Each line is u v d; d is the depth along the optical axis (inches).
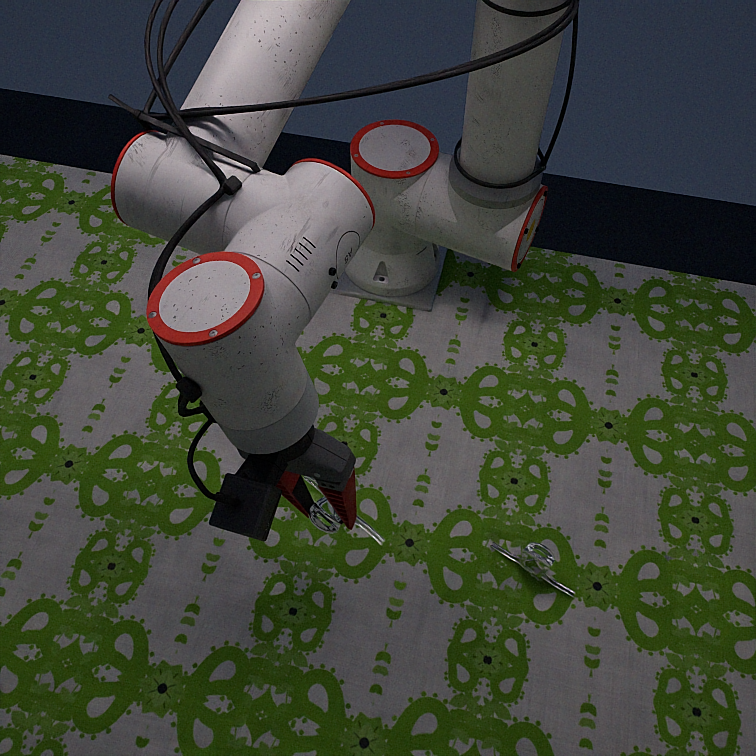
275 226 19.83
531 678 31.04
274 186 20.69
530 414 38.52
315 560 33.94
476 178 33.97
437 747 29.53
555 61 29.35
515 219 35.29
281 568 33.72
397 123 38.45
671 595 33.09
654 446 37.46
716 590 33.23
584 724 30.04
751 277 92.32
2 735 29.70
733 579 33.53
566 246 95.24
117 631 32.07
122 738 29.66
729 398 39.16
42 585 33.21
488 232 35.80
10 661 31.33
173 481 36.20
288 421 20.93
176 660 31.39
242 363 18.46
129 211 21.98
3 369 40.00
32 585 33.21
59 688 30.72
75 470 36.52
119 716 30.12
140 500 35.62
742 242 95.82
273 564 33.82
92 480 36.21
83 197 47.82
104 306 42.57
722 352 40.90
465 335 41.49
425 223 37.22
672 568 33.81
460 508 35.46
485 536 34.65
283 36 22.20
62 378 39.68
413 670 31.20
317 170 20.94
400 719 30.11
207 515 35.19
